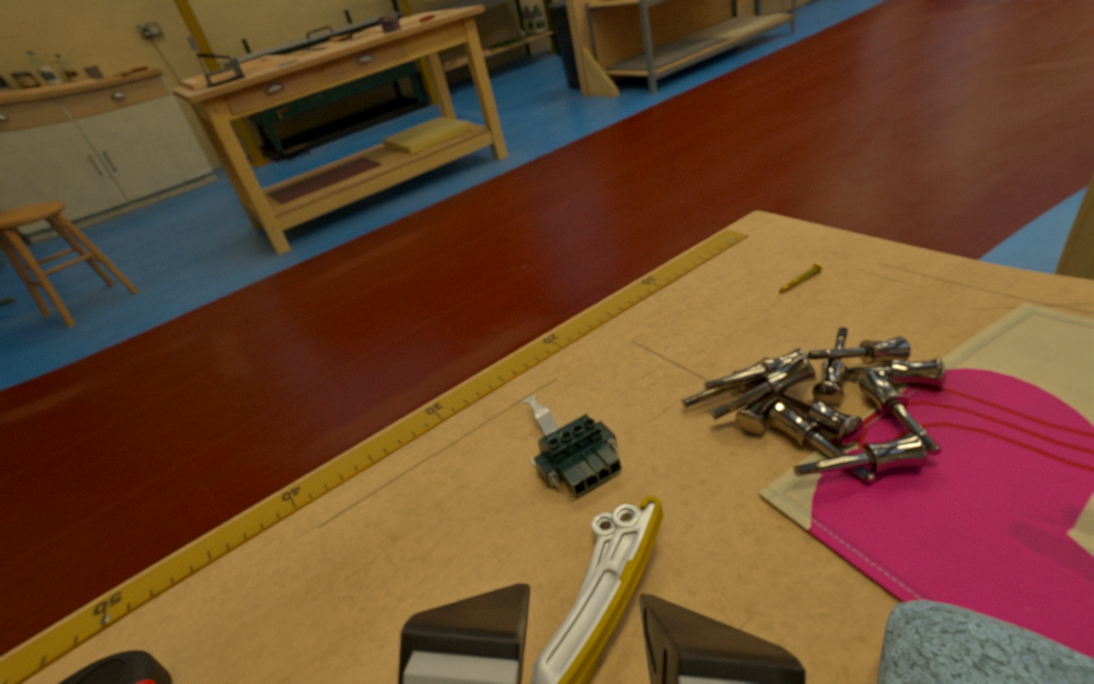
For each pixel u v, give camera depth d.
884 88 3.272
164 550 1.571
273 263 3.151
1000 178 2.193
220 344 2.499
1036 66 2.981
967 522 0.258
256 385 2.160
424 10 6.015
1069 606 0.231
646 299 0.465
